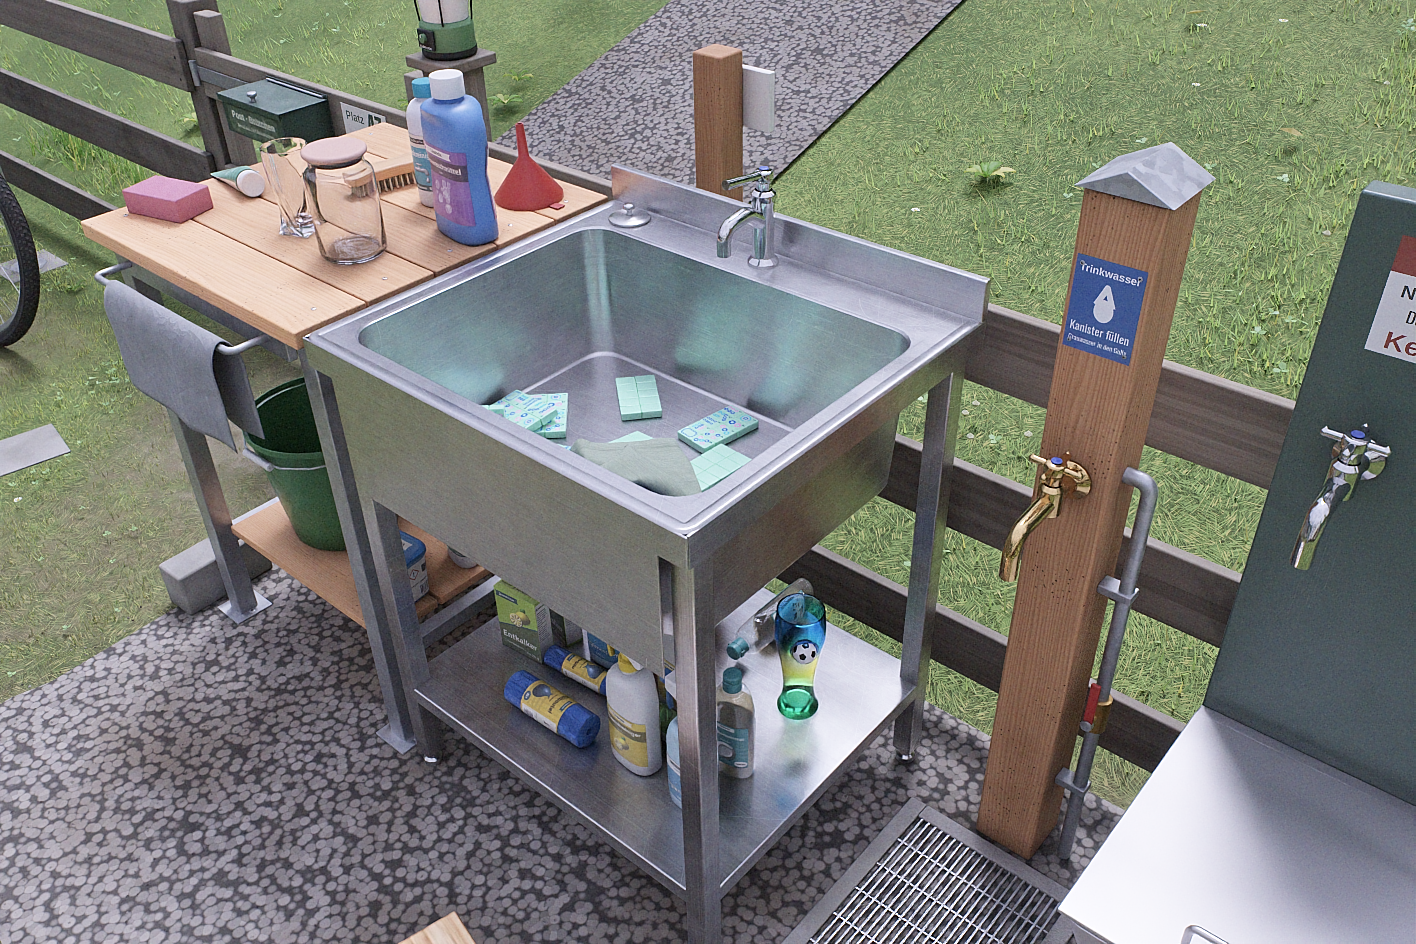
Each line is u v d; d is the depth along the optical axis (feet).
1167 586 5.746
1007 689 5.844
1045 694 5.689
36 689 7.530
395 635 6.375
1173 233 4.352
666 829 5.751
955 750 6.962
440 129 5.800
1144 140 10.170
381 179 6.673
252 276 5.874
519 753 6.162
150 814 6.705
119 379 10.538
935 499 5.778
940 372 5.166
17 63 16.928
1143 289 4.419
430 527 5.397
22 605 8.202
